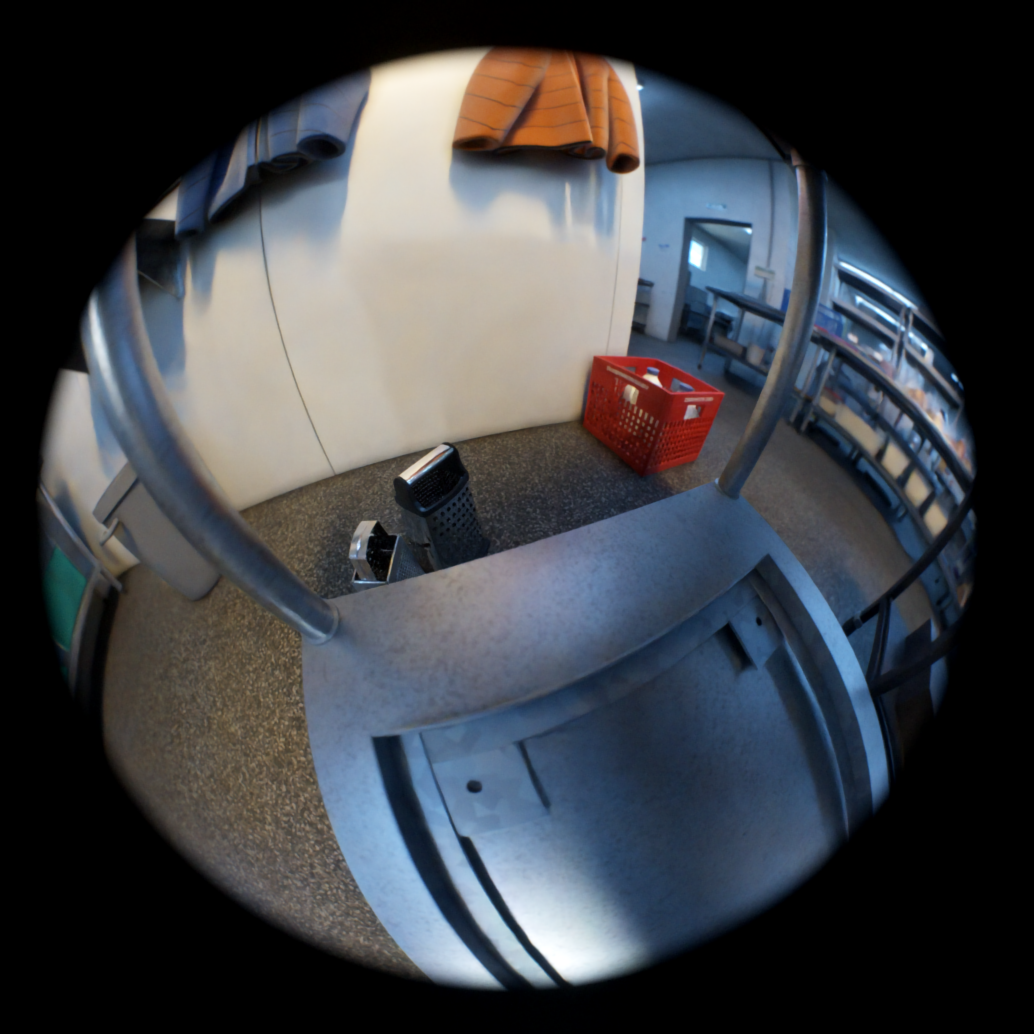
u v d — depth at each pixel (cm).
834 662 10.7
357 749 14.0
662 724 15.3
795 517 63.4
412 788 11.6
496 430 89.9
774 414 21.9
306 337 45.7
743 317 158.5
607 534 29.0
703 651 19.1
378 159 16.4
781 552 25.7
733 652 18.3
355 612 22.6
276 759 23.4
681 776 11.7
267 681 34.0
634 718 16.1
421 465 38.1
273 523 63.7
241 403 47.0
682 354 245.3
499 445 86.0
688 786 10.8
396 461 81.5
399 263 42.2
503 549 58.3
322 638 20.0
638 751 14.1
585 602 23.6
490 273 51.4
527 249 48.1
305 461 69.7
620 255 52.7
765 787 7.6
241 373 41.7
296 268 31.3
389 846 8.2
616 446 81.8
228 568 10.8
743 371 213.2
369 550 38.6
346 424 68.1
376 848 7.8
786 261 78.9
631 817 10.1
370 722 15.8
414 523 41.8
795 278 9.4
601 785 12.6
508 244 46.0
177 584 34.6
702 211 119.7
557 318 66.4
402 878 5.9
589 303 64.6
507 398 82.3
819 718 9.6
